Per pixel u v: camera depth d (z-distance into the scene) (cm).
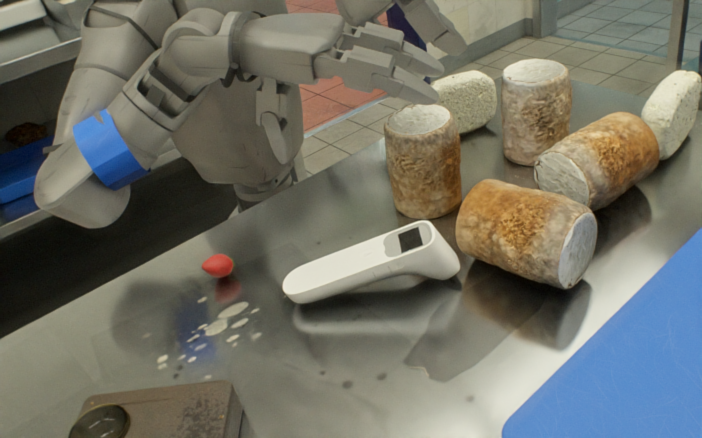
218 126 75.5
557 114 61.1
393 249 50.4
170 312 55.0
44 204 55.7
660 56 291.1
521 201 47.6
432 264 49.8
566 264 46.0
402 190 59.1
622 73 283.7
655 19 330.4
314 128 292.0
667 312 43.2
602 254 51.5
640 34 317.2
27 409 48.3
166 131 56.5
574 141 53.6
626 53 301.0
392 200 63.8
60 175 55.0
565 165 53.1
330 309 51.7
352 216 62.6
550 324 46.2
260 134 78.6
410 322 48.9
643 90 266.6
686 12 215.7
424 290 51.7
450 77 69.8
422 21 60.6
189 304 55.5
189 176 231.8
